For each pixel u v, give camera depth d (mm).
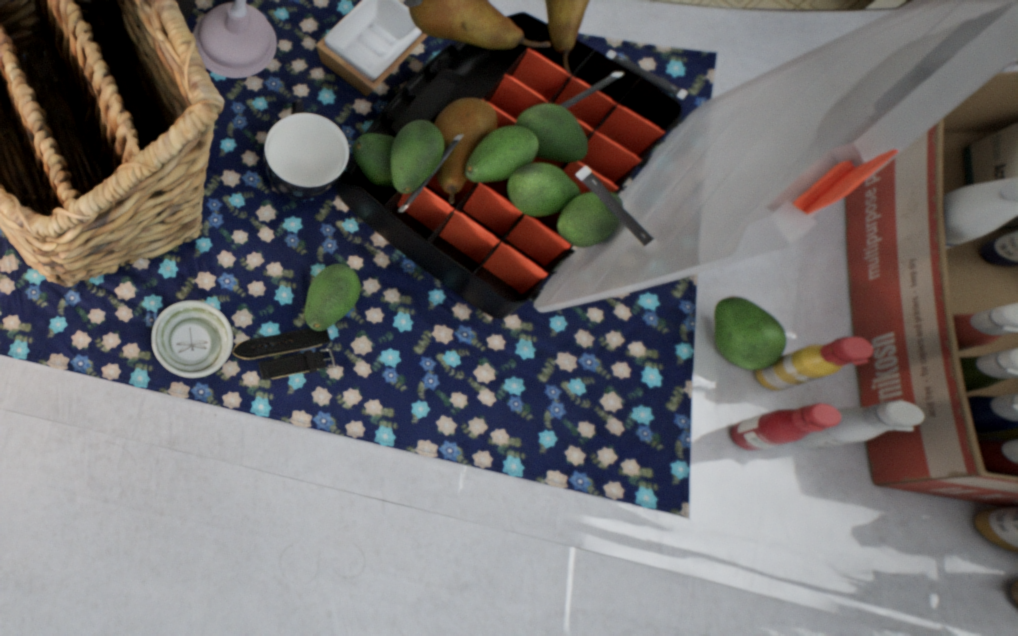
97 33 1033
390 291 978
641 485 915
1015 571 906
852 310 987
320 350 946
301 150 1015
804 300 995
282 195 997
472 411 934
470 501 902
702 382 958
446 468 914
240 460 905
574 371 955
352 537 885
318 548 880
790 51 1103
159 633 846
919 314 922
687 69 1092
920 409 899
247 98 1057
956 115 1034
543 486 912
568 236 893
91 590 857
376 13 1072
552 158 950
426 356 954
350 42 1062
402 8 1050
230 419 922
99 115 894
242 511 889
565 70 1016
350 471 908
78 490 890
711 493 917
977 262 1007
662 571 886
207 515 887
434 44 1094
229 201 1009
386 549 883
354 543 883
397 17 1059
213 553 874
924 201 952
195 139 761
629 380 954
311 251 992
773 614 878
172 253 984
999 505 920
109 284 967
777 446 937
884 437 924
